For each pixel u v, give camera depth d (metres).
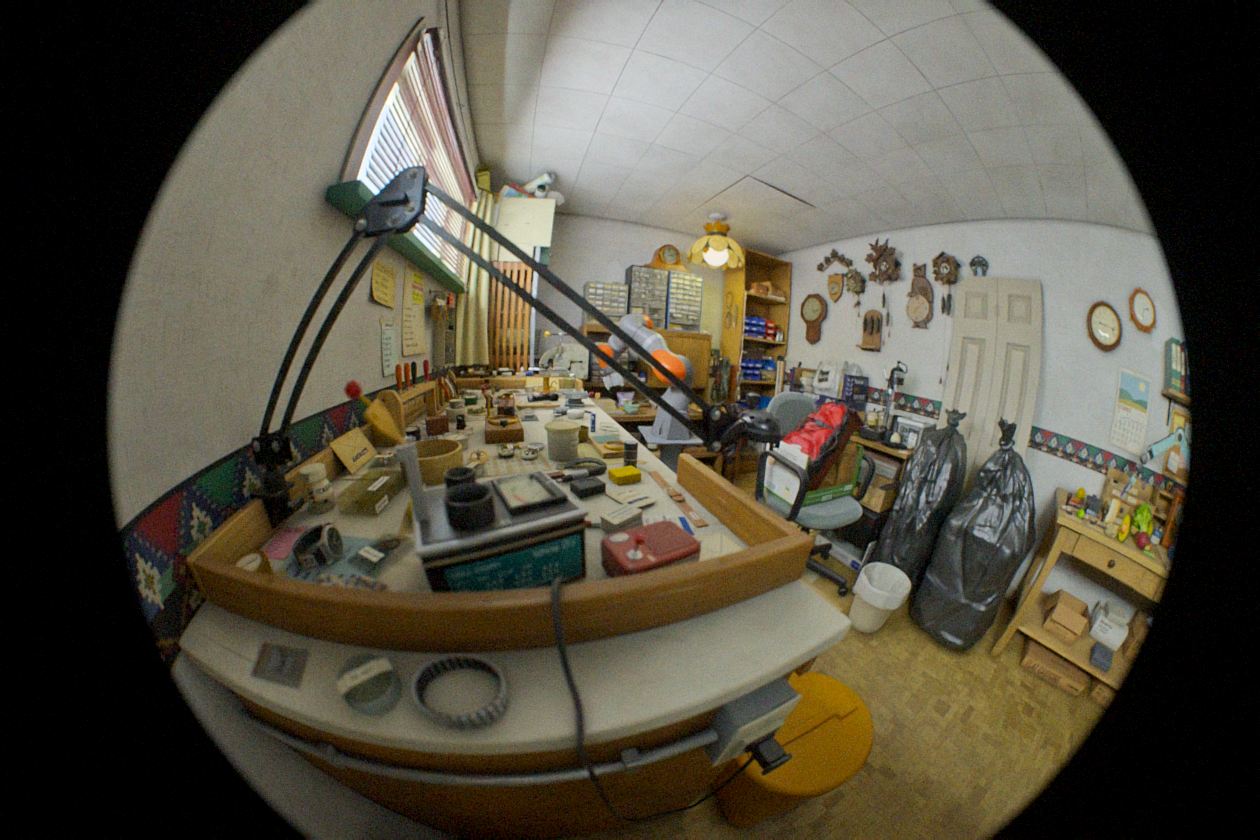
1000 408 1.056
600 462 0.564
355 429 0.469
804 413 1.618
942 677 0.658
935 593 0.930
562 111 0.960
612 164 1.477
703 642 0.210
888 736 0.516
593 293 2.287
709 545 0.344
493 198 1.380
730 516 0.378
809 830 0.275
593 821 0.272
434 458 0.422
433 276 0.955
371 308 0.543
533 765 0.154
